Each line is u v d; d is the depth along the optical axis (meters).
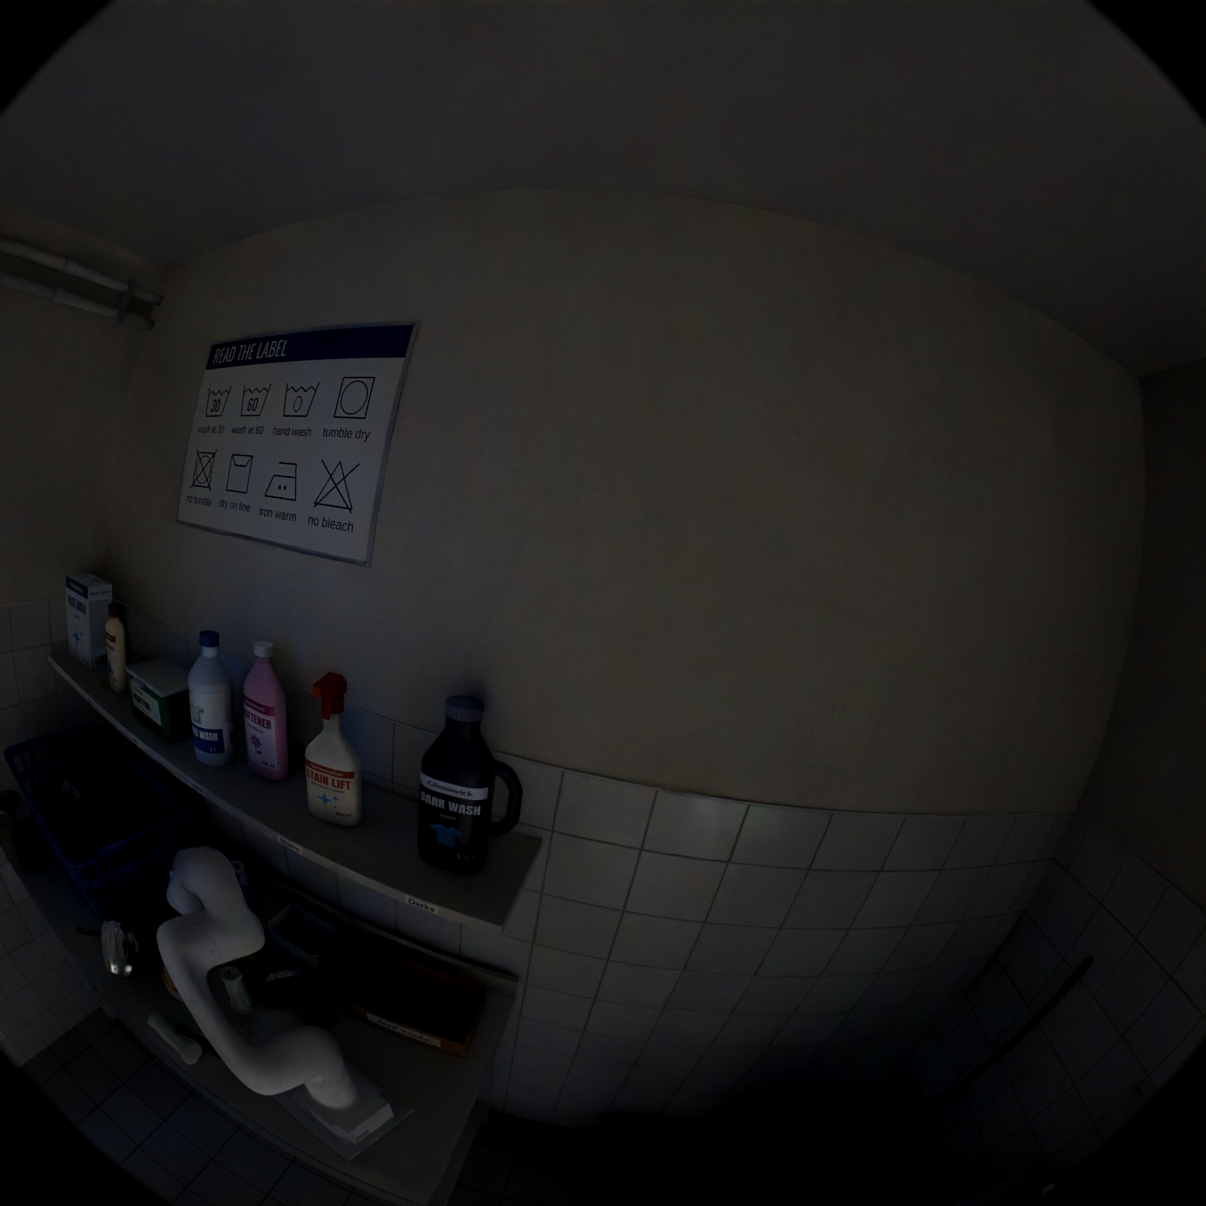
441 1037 0.588
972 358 0.637
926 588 0.683
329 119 0.457
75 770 0.791
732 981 0.767
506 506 0.762
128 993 0.350
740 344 0.697
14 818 0.451
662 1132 0.846
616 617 0.752
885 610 0.696
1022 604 0.655
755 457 0.708
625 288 0.712
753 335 0.692
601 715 0.766
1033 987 0.485
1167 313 0.321
